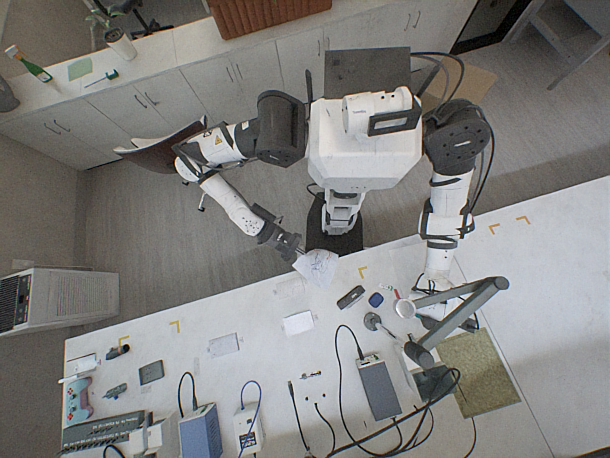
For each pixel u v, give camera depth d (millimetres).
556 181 1800
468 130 425
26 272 1309
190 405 839
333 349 854
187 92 1727
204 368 873
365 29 1661
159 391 862
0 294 1287
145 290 1823
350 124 366
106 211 2076
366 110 353
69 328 1678
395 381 807
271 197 1973
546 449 717
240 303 934
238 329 904
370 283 913
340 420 787
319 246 1637
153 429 748
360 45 1767
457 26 1948
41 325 1267
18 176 1643
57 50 2296
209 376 863
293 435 785
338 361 833
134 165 2203
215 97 1834
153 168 1340
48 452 1367
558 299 839
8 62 1800
